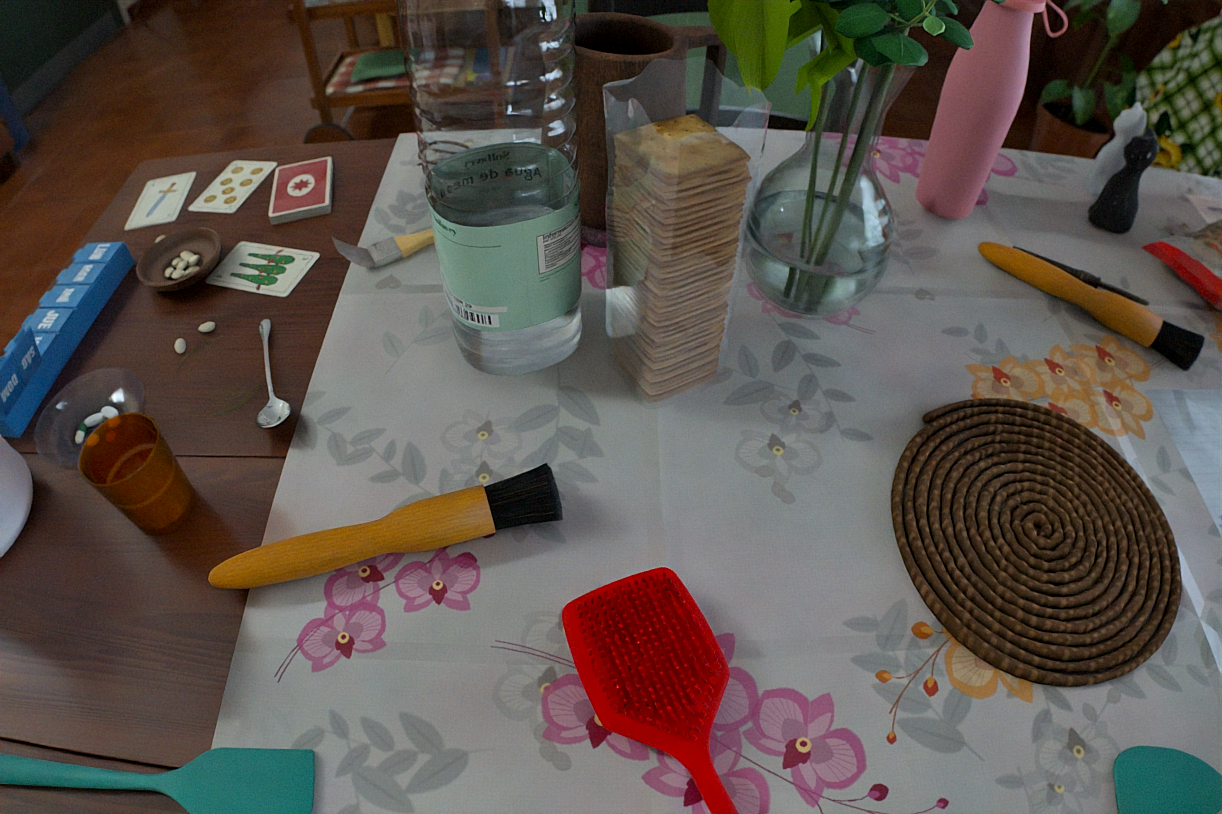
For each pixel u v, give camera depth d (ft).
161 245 2.017
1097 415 1.664
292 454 1.583
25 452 1.584
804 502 1.512
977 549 1.405
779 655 1.297
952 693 1.235
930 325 1.862
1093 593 1.324
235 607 1.347
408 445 1.603
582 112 1.721
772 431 1.632
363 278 1.966
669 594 1.267
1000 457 1.551
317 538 1.347
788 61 6.014
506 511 1.399
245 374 1.748
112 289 1.963
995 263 2.002
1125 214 2.109
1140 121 2.061
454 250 1.449
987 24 1.723
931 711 1.216
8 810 1.047
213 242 2.037
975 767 1.144
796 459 1.583
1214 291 1.886
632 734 1.154
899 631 1.320
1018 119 7.854
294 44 9.110
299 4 5.510
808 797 1.129
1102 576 1.356
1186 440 1.609
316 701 1.229
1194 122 4.611
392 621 1.336
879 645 1.304
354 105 6.408
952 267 2.025
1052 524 1.442
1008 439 1.588
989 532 1.421
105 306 1.930
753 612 1.354
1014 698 1.221
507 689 1.258
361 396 1.694
